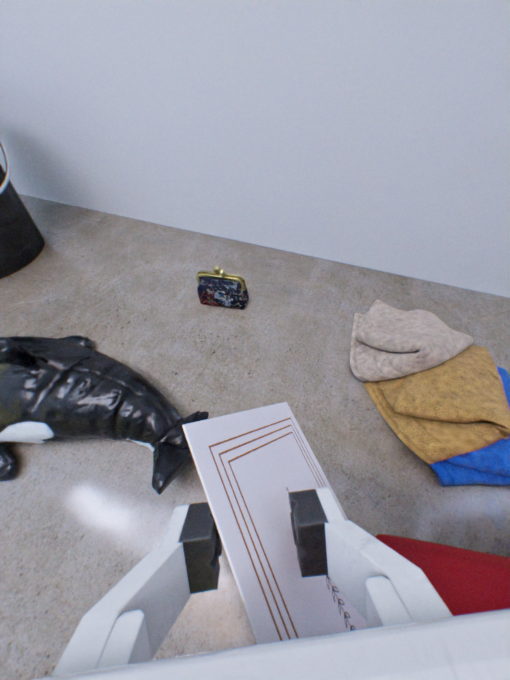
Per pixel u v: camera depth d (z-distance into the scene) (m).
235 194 0.514
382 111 0.348
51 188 0.679
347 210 0.464
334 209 0.470
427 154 0.367
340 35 0.310
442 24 0.280
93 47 0.405
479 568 0.144
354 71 0.329
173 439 0.316
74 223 0.650
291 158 0.430
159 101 0.431
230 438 0.096
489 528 0.290
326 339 0.439
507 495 0.307
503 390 0.319
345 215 0.472
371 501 0.305
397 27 0.292
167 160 0.507
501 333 0.442
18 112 0.538
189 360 0.418
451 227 0.429
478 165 0.358
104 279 0.531
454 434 0.295
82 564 0.276
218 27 0.340
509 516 0.296
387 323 0.412
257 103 0.388
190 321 0.465
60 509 0.305
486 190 0.376
